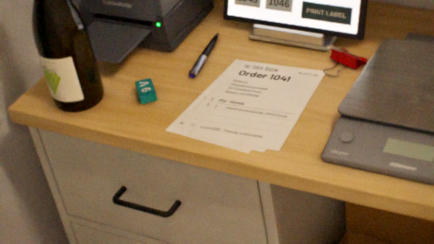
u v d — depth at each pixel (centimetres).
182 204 142.3
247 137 130.6
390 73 131.3
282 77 141.3
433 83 128.0
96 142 142.8
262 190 131.2
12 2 156.3
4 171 163.2
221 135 131.8
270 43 149.6
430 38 140.2
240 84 141.3
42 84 149.2
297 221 142.2
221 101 138.4
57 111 142.4
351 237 157.6
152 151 134.2
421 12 150.9
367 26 149.7
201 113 136.7
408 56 134.1
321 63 143.0
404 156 119.7
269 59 145.9
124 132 135.7
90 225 158.7
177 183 139.6
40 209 174.7
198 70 144.4
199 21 156.5
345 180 120.6
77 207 157.1
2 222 162.4
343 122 125.8
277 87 139.3
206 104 138.4
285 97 137.0
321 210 150.8
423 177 117.1
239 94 139.2
